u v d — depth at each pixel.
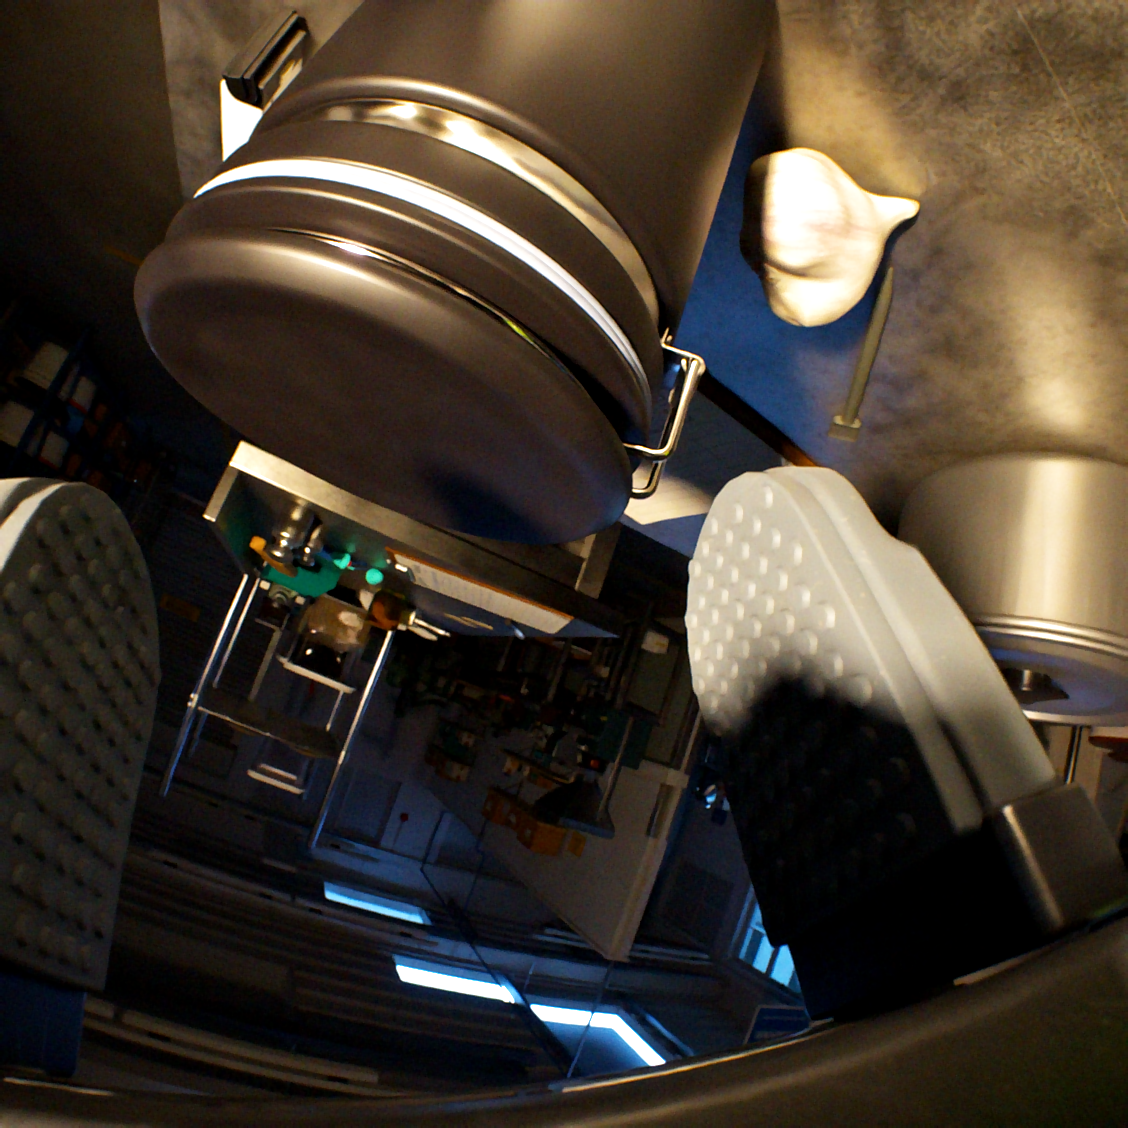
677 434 0.118
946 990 0.051
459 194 0.086
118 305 2.706
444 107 0.093
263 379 0.121
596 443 0.101
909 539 0.358
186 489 7.224
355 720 1.760
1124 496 0.267
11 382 3.736
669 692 4.214
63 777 0.055
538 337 0.097
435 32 0.094
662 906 9.060
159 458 5.453
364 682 8.115
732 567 0.079
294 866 5.064
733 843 8.355
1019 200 0.186
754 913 7.577
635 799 4.196
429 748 8.020
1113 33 0.120
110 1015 2.150
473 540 0.993
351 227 0.085
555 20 0.098
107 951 0.058
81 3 1.068
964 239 0.212
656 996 6.899
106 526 0.068
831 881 0.056
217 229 0.082
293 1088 3.182
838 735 0.057
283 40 0.210
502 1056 4.465
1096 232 0.180
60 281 2.630
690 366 0.122
